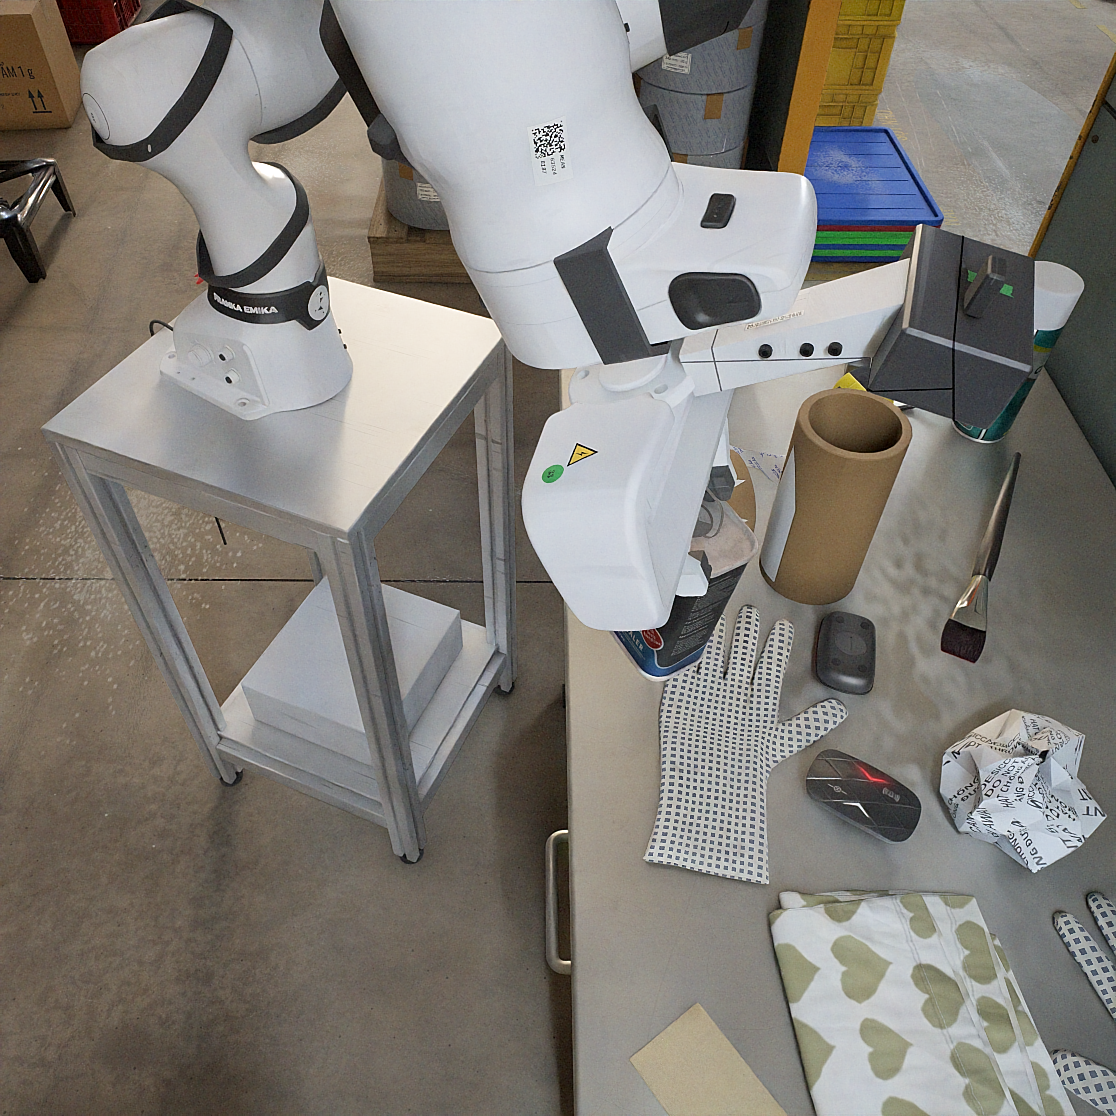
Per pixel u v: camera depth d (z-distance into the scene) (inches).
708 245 13.15
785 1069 24.13
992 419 13.39
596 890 27.14
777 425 41.21
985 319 13.04
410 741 59.55
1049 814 26.97
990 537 35.71
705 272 13.02
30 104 126.15
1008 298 13.39
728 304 13.28
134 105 30.82
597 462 14.47
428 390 43.25
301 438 40.84
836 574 33.17
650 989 25.36
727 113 93.98
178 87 31.28
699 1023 24.70
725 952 26.06
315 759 58.54
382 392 43.08
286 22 31.87
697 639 21.26
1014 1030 24.64
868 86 121.98
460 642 63.68
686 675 31.92
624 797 29.13
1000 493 37.30
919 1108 23.27
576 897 26.99
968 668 32.70
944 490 38.68
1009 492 37.18
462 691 62.14
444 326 46.65
